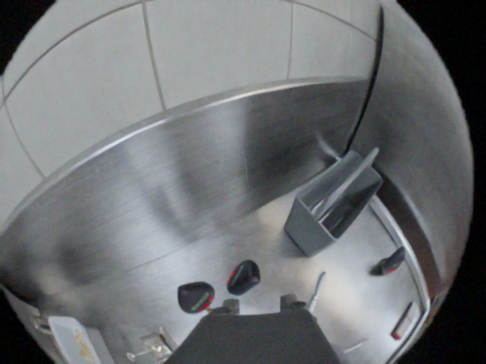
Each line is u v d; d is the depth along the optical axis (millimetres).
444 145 127
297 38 154
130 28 84
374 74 282
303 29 145
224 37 128
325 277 273
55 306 203
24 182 98
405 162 271
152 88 136
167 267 314
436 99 105
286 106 203
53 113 91
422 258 224
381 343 130
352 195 366
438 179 169
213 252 332
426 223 221
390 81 221
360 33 166
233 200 300
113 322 228
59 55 60
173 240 299
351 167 342
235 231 356
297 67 190
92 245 199
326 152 367
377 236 312
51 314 178
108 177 150
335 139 347
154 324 240
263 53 158
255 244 338
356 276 268
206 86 162
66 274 206
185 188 220
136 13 76
